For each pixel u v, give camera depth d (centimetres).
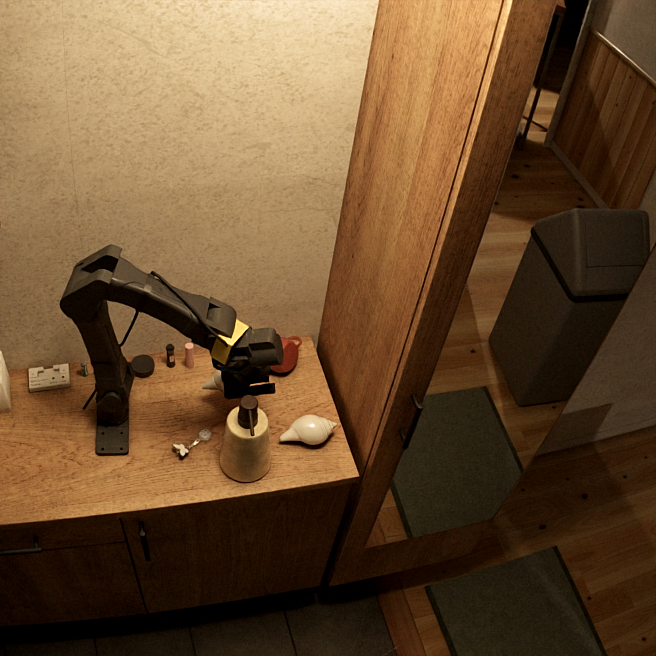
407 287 116.0
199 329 121.5
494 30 78.8
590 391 235.3
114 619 195.8
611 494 250.4
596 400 242.0
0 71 100.3
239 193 134.6
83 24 99.5
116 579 158.9
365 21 113.6
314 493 149.6
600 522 241.3
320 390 160.1
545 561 227.9
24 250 128.9
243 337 127.2
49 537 136.4
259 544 162.1
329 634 203.1
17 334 144.3
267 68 115.9
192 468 141.8
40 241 128.6
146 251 138.5
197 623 199.7
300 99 122.5
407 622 208.7
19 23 95.3
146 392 153.1
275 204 139.1
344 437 152.2
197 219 136.3
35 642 185.0
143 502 134.7
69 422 144.6
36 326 144.3
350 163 135.6
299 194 138.8
